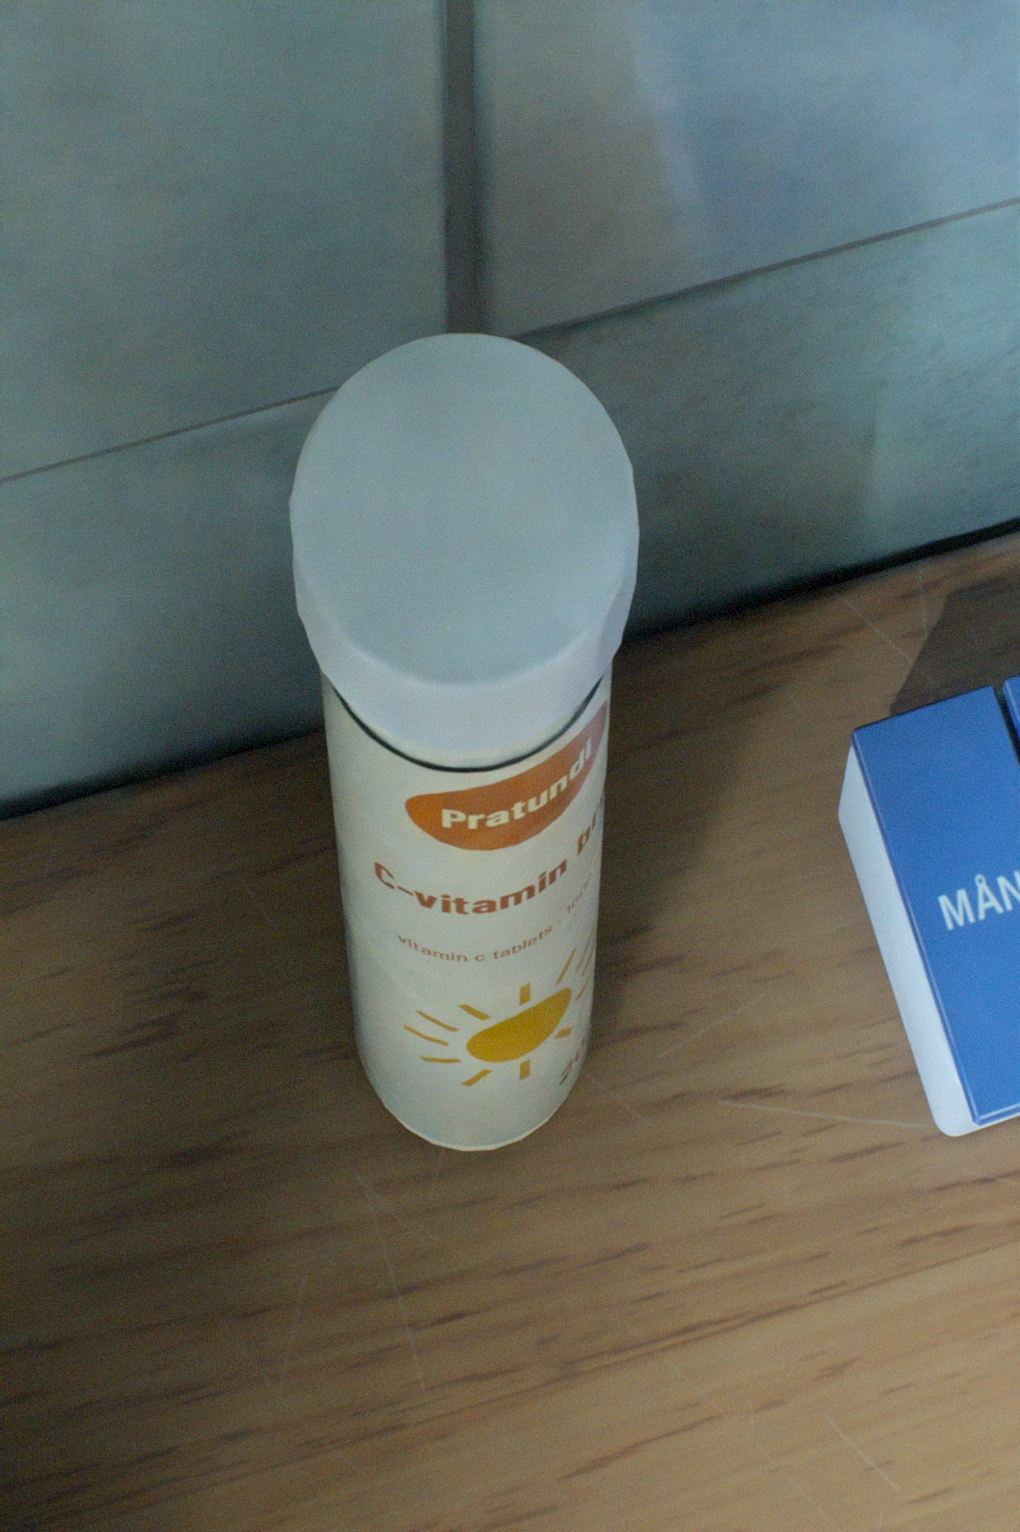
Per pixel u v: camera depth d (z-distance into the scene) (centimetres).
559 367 39.7
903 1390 50.6
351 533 39.0
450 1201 51.5
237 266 43.6
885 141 45.4
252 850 53.3
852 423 51.4
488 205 44.2
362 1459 50.3
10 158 40.5
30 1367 50.8
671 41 42.2
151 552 48.8
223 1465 50.3
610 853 53.2
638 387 48.8
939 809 50.9
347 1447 50.4
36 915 52.9
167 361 44.9
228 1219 51.4
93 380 44.8
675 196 45.1
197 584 49.9
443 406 39.5
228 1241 51.3
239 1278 51.2
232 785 53.6
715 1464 50.3
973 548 54.9
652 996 52.5
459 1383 50.7
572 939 46.5
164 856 53.2
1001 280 49.2
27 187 41.0
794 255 47.1
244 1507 50.1
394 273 44.7
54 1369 50.7
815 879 53.1
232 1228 51.4
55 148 40.6
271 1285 51.1
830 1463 50.3
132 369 44.9
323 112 41.4
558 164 43.7
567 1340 50.9
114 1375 50.7
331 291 44.7
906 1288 51.1
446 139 42.9
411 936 45.1
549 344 47.4
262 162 41.9
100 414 45.5
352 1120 51.9
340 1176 51.6
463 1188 51.6
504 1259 51.2
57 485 46.8
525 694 38.8
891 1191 51.6
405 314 45.6
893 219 47.0
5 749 52.4
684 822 53.4
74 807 53.5
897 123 45.1
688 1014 52.4
